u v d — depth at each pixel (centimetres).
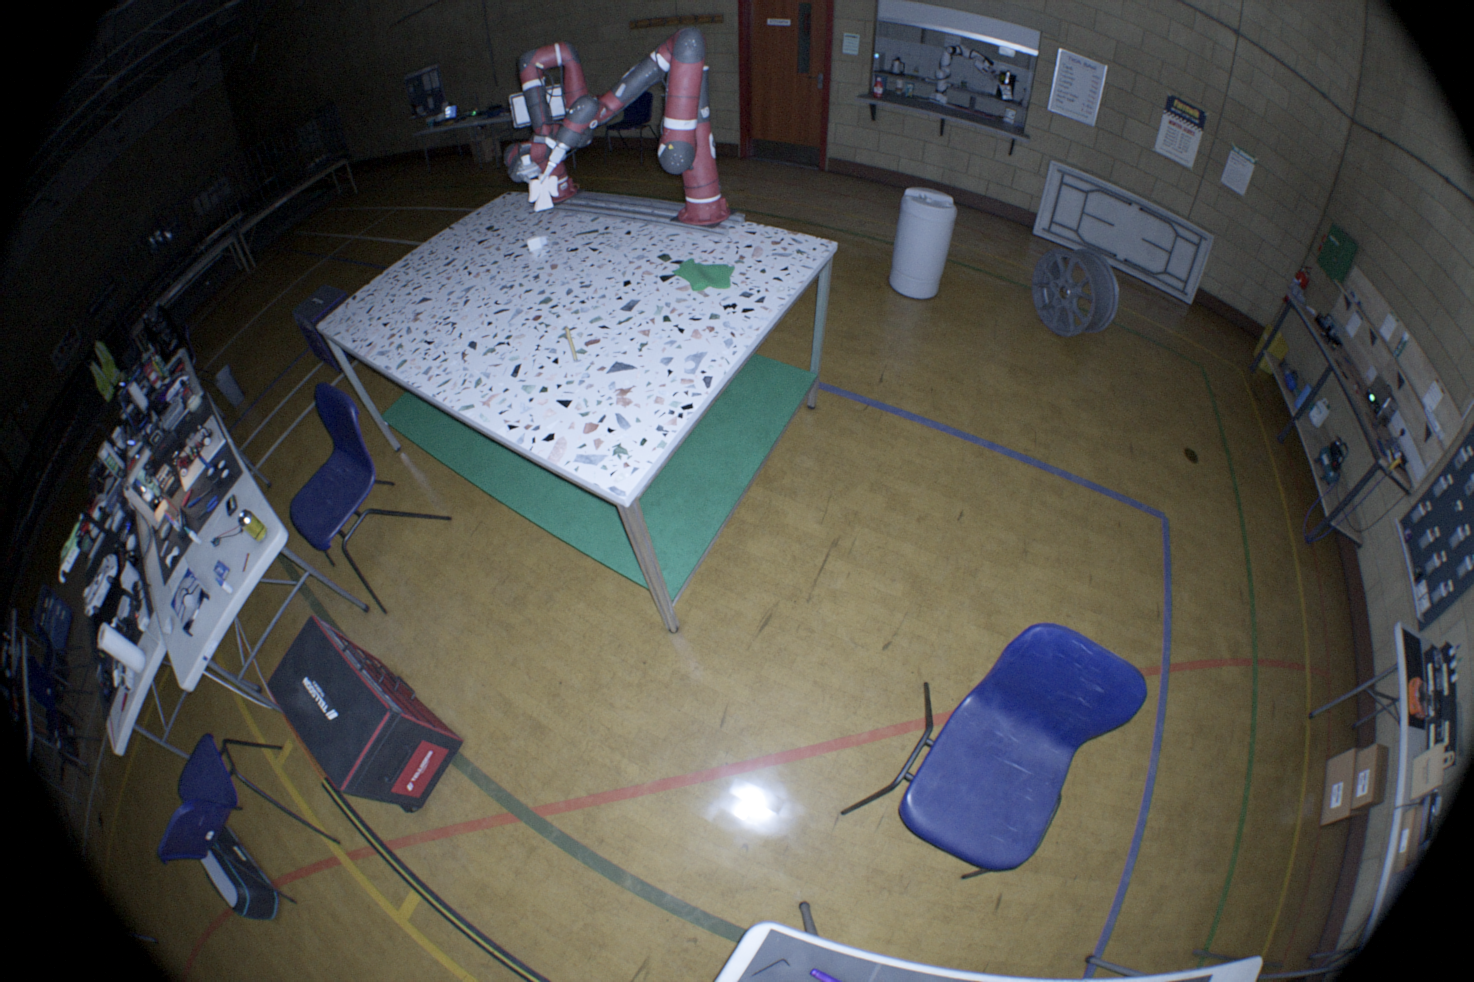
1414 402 97.8
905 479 217.5
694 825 130.6
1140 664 153.8
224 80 699.2
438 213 455.4
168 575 93.0
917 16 318.6
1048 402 249.8
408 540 195.6
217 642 86.7
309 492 155.8
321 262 421.9
